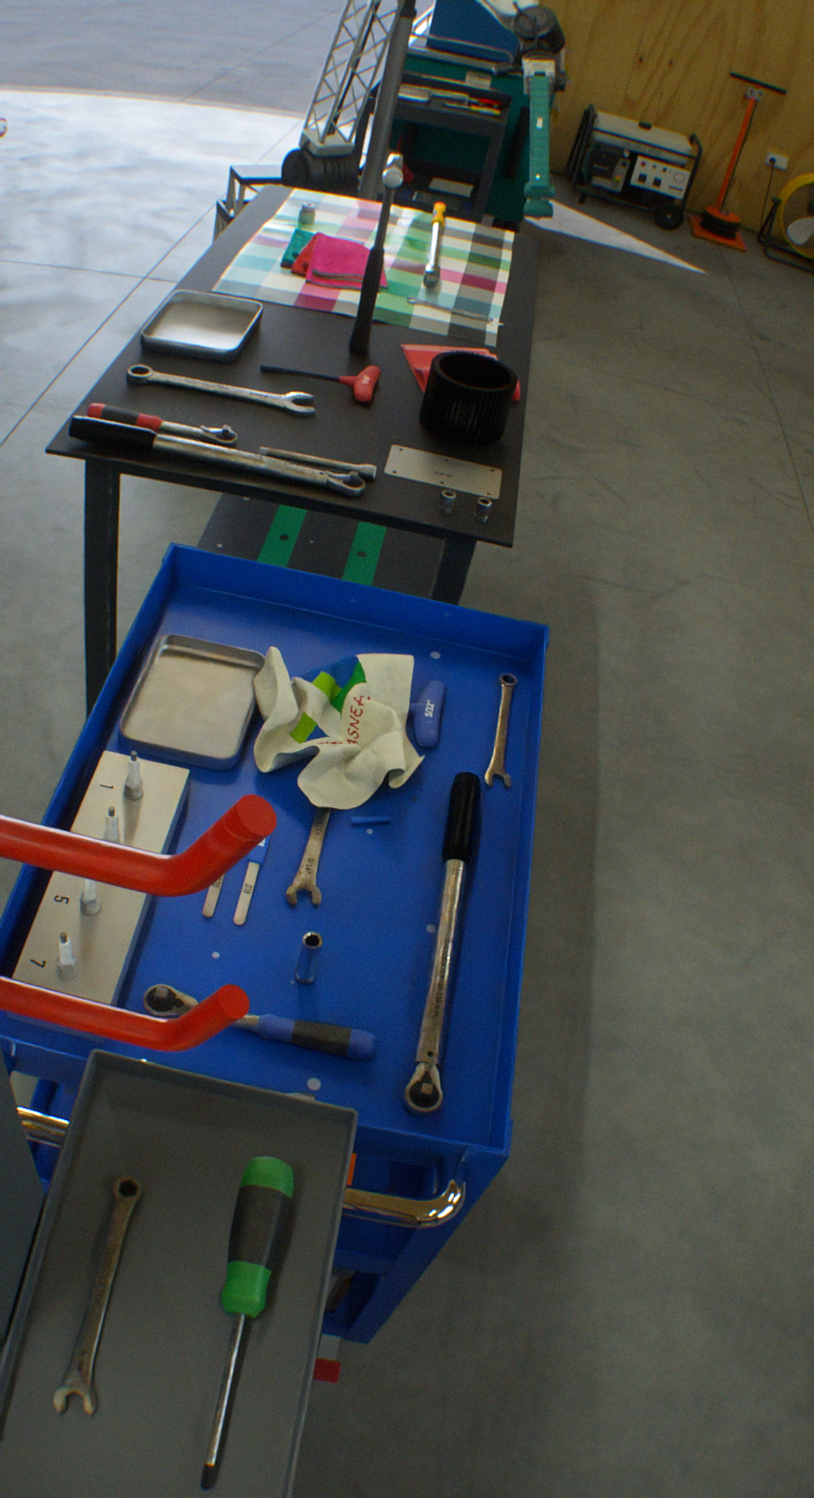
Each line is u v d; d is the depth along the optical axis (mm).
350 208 2077
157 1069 659
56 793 1010
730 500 3307
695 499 3262
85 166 4511
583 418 3472
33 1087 1680
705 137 5221
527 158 3704
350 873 1084
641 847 2269
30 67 5948
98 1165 625
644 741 2484
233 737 1169
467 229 2101
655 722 2534
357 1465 1370
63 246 3804
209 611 1299
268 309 1672
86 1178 618
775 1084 1935
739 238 5360
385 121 2506
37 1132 797
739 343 4264
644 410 3609
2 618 2375
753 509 3302
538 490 3109
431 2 10423
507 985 1020
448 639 1336
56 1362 537
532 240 2130
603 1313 1593
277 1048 943
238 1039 941
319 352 1593
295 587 1308
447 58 3419
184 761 1131
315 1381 1450
